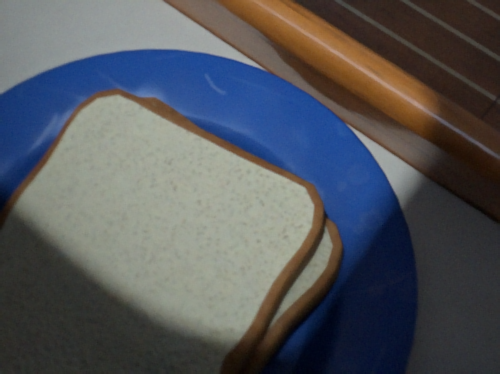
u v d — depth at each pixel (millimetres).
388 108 408
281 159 415
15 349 349
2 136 416
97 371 346
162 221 374
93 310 357
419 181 425
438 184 425
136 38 459
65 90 426
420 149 414
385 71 410
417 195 422
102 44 458
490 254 409
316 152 413
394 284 384
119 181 382
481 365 386
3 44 458
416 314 375
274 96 424
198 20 462
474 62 1503
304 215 375
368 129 431
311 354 381
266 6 426
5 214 375
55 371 345
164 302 359
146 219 374
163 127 393
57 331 353
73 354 348
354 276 389
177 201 378
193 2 451
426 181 425
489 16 1543
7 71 451
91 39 459
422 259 408
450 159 404
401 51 1513
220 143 390
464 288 402
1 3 469
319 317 388
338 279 390
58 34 460
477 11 1547
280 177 383
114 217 375
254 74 427
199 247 369
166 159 386
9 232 371
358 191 404
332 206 403
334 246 383
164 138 391
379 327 376
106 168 384
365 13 1546
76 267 365
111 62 431
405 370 365
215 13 445
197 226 373
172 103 426
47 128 420
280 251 368
